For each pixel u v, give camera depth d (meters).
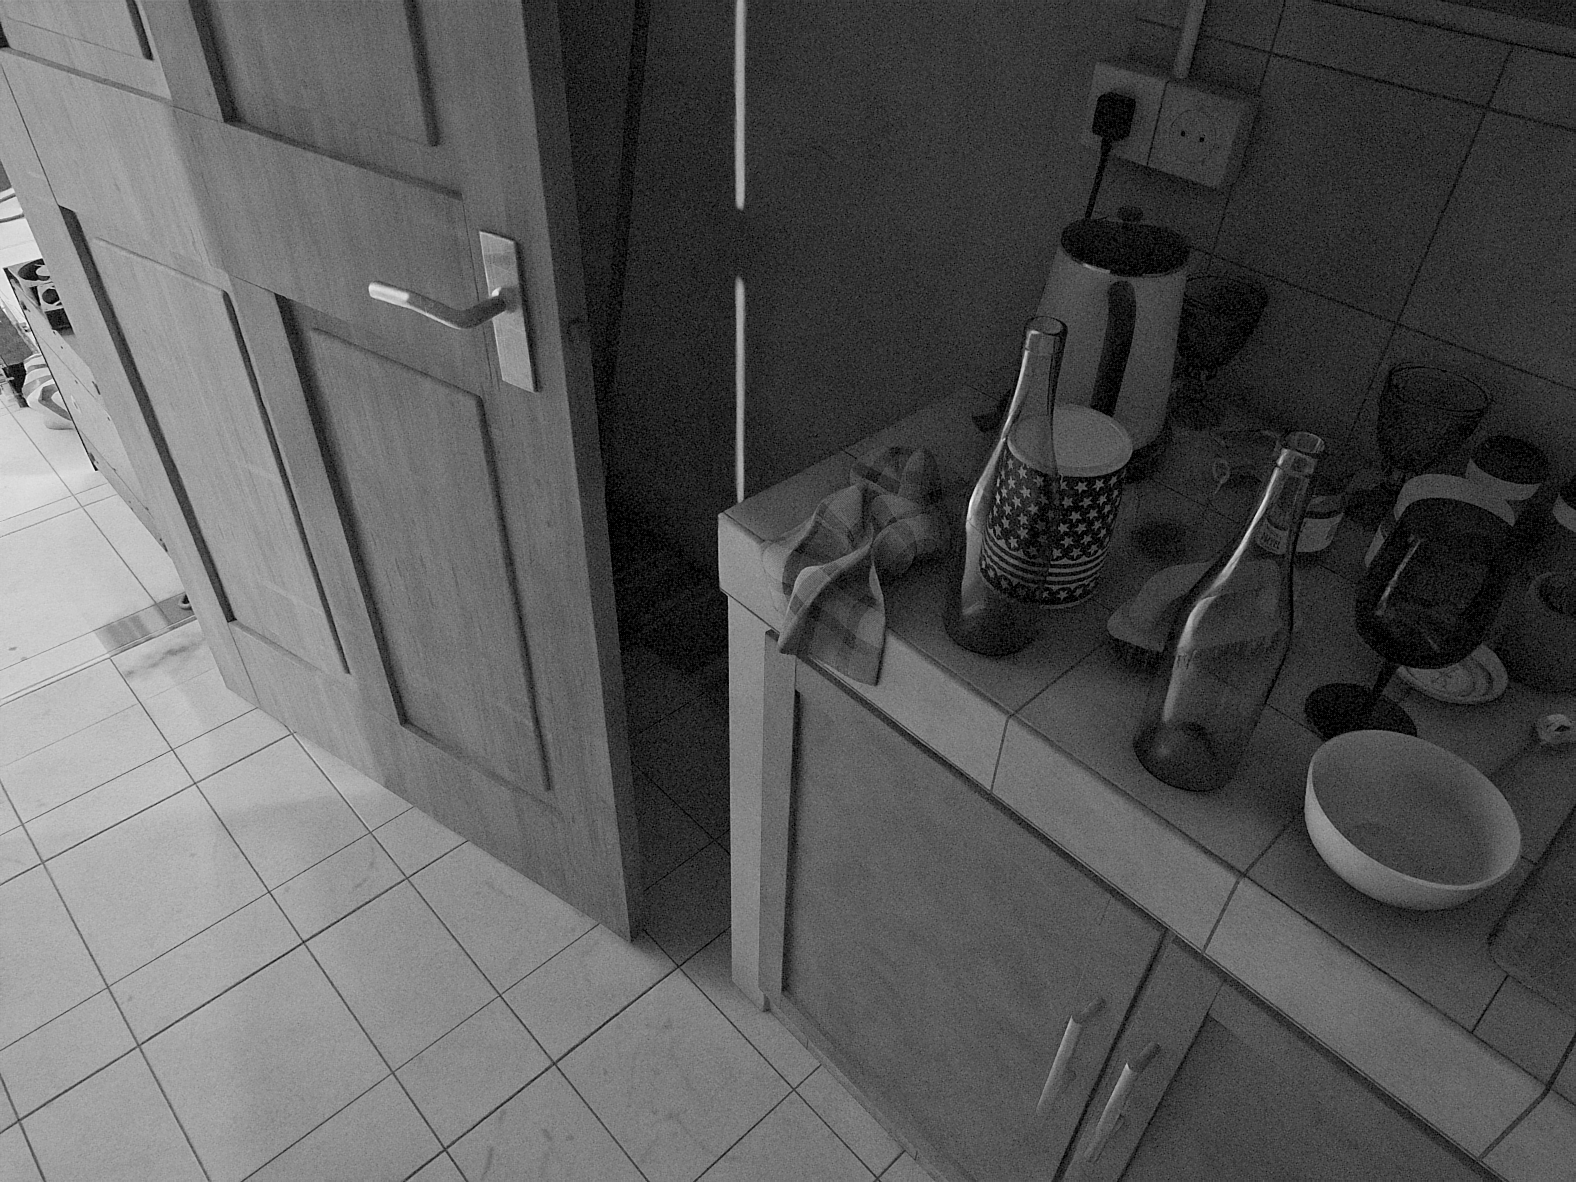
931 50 1.407
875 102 1.509
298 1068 1.577
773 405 1.975
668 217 1.961
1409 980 0.747
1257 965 0.827
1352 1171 0.855
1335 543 1.108
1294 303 1.197
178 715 2.069
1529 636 0.944
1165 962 0.897
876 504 1.032
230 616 1.929
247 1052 1.592
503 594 1.381
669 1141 1.517
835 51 1.522
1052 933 1.009
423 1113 1.535
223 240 1.282
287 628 1.812
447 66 0.947
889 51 1.455
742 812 1.405
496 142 0.963
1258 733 0.912
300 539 1.609
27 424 2.778
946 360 1.620
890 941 1.246
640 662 2.212
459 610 1.465
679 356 2.126
